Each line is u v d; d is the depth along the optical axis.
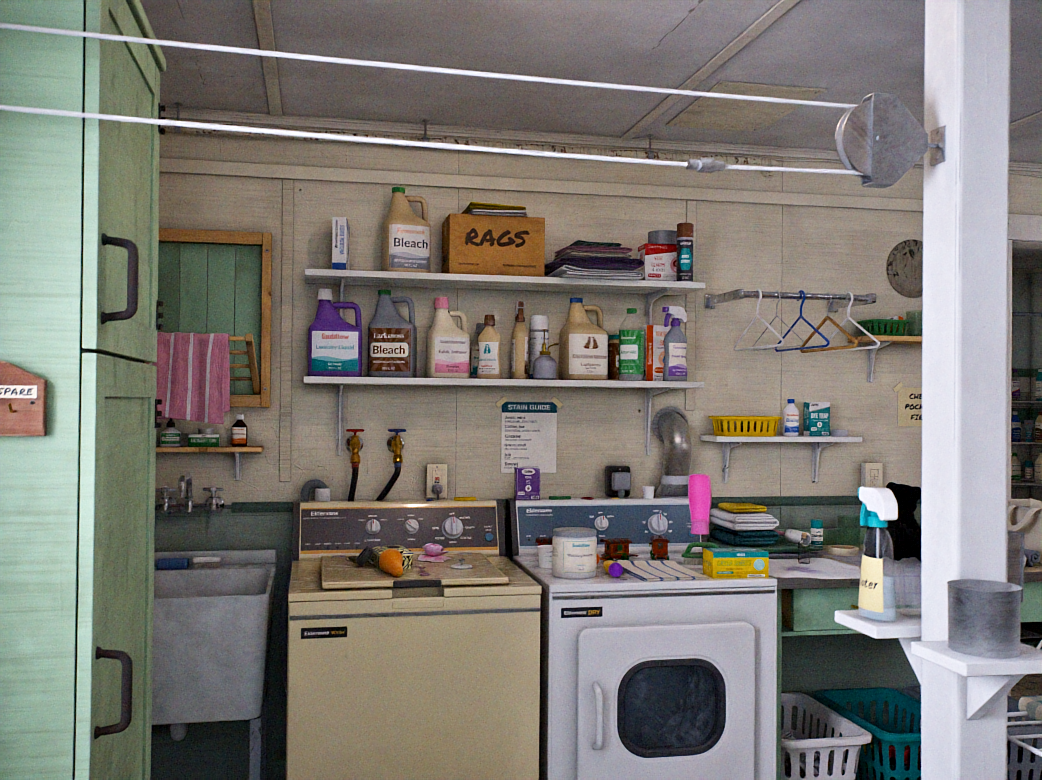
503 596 2.789
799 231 3.800
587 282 3.378
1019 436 6.967
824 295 3.512
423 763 2.740
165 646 2.779
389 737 2.722
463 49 2.750
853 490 3.836
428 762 2.743
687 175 3.712
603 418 3.639
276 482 3.406
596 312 3.523
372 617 2.715
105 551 1.495
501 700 2.785
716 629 2.892
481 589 2.774
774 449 3.772
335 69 2.927
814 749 3.168
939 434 1.684
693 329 3.706
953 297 1.652
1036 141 3.662
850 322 3.839
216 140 3.376
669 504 3.516
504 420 3.564
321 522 3.260
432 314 3.517
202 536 3.356
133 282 1.424
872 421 3.854
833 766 3.191
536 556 3.345
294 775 2.671
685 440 3.568
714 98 3.148
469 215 3.319
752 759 2.911
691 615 2.913
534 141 3.596
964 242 1.647
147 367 1.815
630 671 2.838
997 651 1.519
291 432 3.417
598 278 3.381
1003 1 1.665
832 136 3.610
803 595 3.120
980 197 1.654
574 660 2.842
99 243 1.400
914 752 3.242
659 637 2.857
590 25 2.566
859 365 3.845
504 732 2.786
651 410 3.676
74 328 1.382
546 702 2.844
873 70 2.896
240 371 3.379
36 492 1.370
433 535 3.316
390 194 3.491
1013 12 2.466
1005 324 1.661
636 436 3.664
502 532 3.363
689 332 3.703
